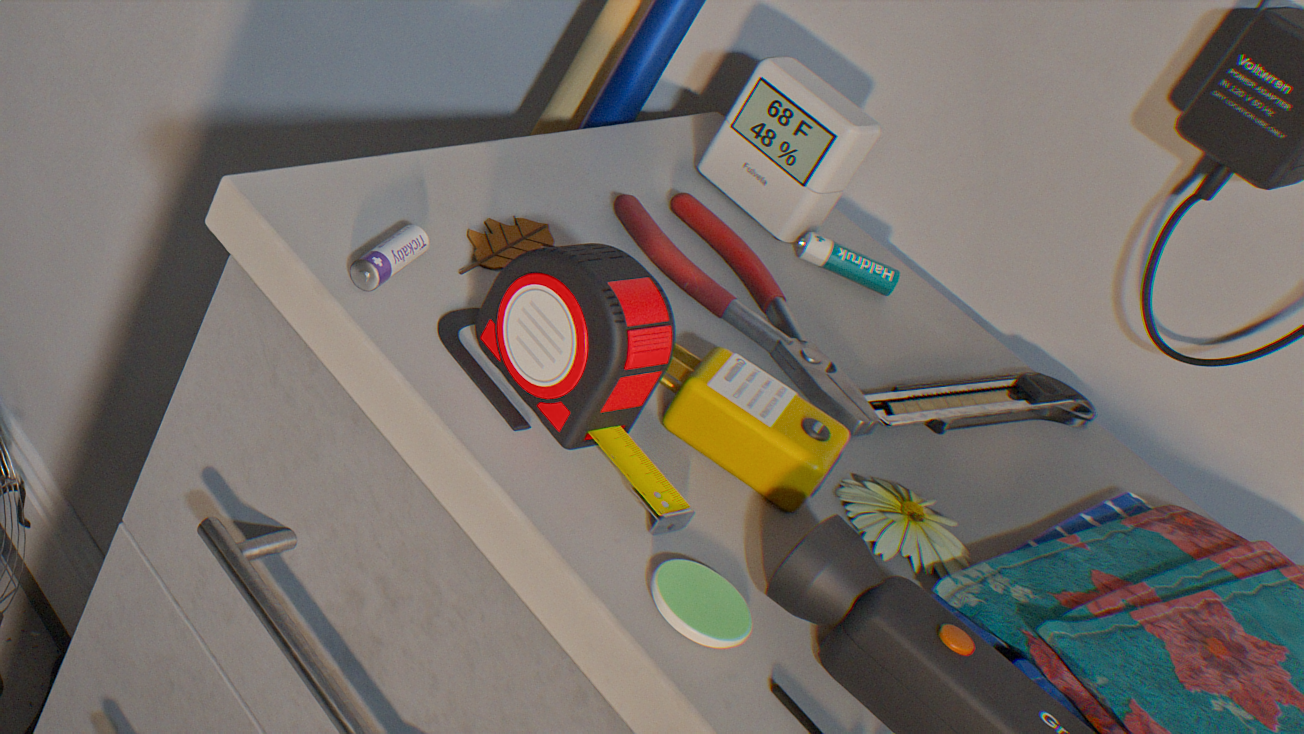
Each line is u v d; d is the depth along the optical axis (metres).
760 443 0.725
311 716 0.829
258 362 0.840
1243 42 0.773
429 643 0.757
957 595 0.691
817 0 0.990
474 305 0.790
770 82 0.915
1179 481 0.850
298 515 0.824
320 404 0.804
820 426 0.731
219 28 1.446
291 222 0.803
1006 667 0.631
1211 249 0.829
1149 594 0.709
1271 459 0.815
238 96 1.433
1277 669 0.686
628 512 0.701
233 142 1.443
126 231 1.584
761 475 0.729
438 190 0.864
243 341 0.848
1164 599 0.708
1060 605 0.696
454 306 0.785
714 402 0.733
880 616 0.635
